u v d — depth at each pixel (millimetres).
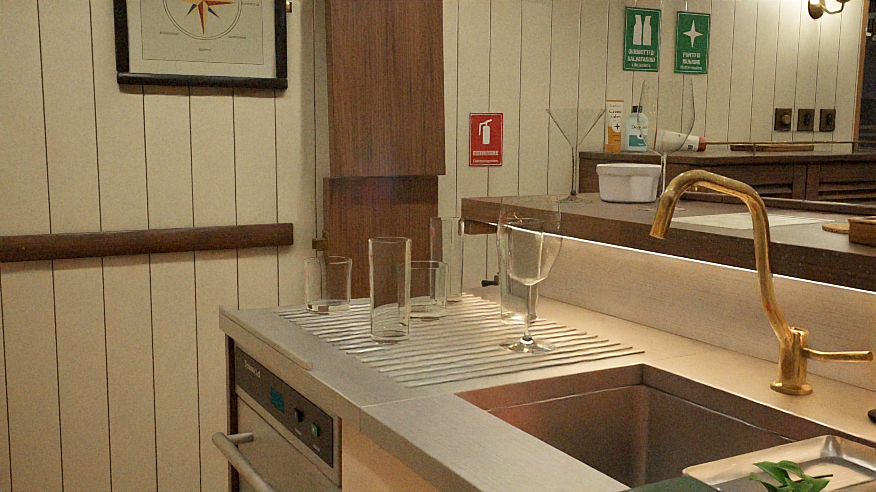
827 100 3351
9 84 2016
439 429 934
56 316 2122
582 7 2756
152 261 2214
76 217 2117
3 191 2036
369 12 2316
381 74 2345
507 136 2679
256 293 2355
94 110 2108
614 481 801
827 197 2664
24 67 2026
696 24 2987
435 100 2428
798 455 849
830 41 3319
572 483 796
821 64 3311
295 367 1190
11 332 2079
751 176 2494
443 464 840
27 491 2139
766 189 2537
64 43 2060
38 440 2136
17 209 2054
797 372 1070
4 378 2084
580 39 2767
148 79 2139
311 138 2377
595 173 2752
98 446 2205
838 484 794
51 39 2046
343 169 2310
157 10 2144
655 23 2901
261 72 2284
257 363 1397
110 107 2124
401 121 2382
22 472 2128
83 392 2173
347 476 1082
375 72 2336
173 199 2221
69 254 2104
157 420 2268
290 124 2344
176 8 2165
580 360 1206
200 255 2270
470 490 797
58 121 2073
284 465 1320
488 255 2698
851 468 831
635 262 1446
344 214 2371
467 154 2619
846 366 1118
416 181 2465
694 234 1193
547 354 1243
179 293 2256
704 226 1244
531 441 901
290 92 2334
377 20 2329
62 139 2082
